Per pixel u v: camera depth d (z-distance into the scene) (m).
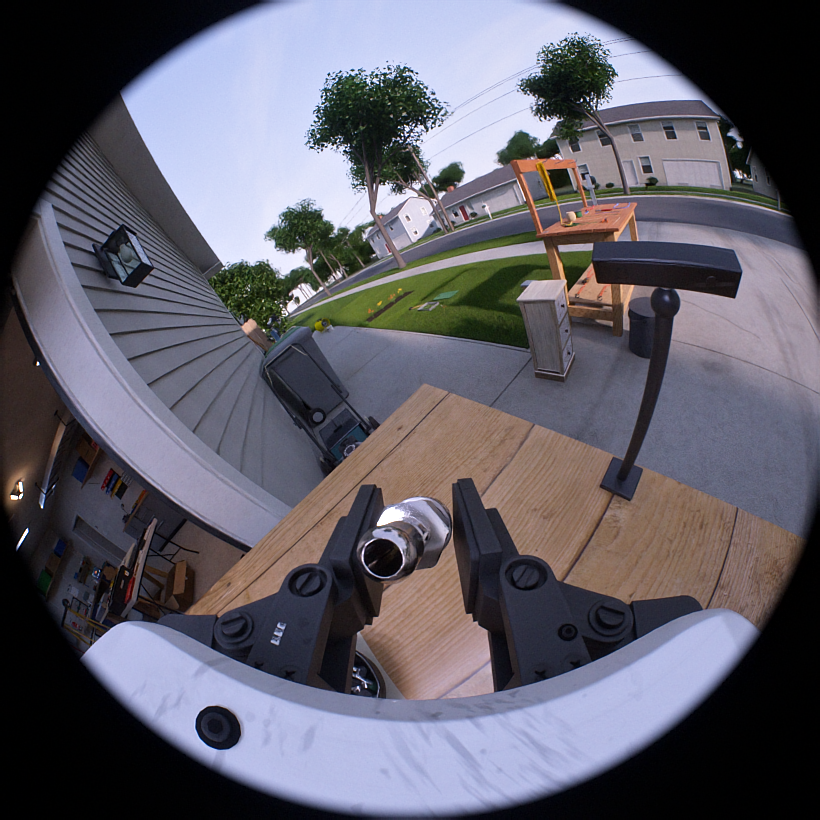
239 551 1.675
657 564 0.163
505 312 2.531
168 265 1.176
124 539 2.105
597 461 0.329
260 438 1.136
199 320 1.359
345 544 0.051
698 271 0.070
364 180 14.499
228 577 0.491
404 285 6.584
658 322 0.125
